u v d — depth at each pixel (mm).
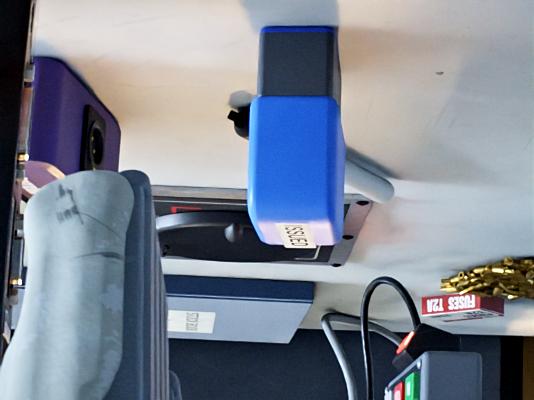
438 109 563
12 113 394
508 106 555
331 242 493
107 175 134
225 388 1185
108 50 506
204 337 1145
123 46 502
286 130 463
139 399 110
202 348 1193
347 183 637
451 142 610
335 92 481
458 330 1164
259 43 475
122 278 122
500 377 1297
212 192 705
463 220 759
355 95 550
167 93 555
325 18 468
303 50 471
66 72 520
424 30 475
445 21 465
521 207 724
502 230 780
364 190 650
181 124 598
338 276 936
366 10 459
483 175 663
